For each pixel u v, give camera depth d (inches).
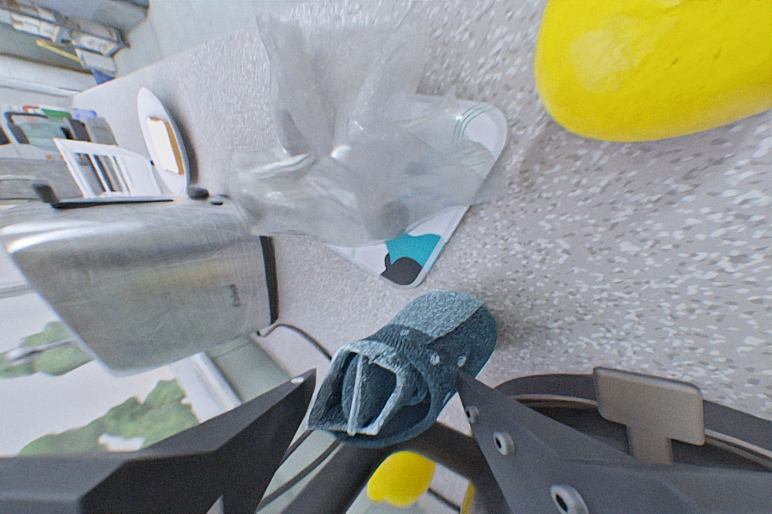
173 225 9.38
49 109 49.77
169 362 12.04
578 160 4.05
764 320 3.42
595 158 3.91
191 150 15.03
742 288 3.45
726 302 3.59
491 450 3.02
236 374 18.53
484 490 4.37
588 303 4.69
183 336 11.48
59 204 8.68
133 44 110.16
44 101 64.67
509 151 4.62
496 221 5.21
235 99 9.90
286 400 3.18
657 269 3.92
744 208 3.20
